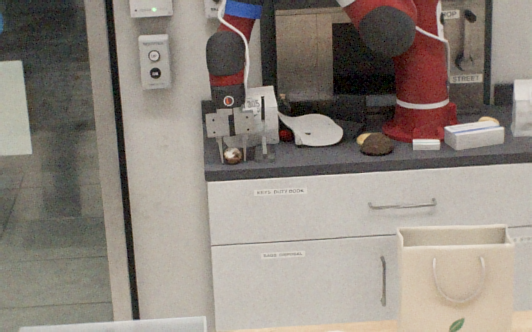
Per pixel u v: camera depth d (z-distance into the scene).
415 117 3.057
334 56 3.491
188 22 3.193
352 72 3.537
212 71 2.875
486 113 3.253
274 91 3.268
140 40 3.151
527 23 3.253
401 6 2.842
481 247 1.986
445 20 3.155
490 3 3.222
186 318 3.492
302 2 3.192
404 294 2.017
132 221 3.377
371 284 3.048
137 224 3.381
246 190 2.938
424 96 3.035
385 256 3.023
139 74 3.233
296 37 3.145
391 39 2.821
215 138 3.143
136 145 3.301
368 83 3.456
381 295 3.060
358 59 3.528
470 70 3.207
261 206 2.955
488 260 1.994
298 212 2.967
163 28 3.194
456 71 3.206
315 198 2.957
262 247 2.993
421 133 3.063
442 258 1.994
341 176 2.942
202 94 3.263
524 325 2.196
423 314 2.028
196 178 3.346
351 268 3.029
